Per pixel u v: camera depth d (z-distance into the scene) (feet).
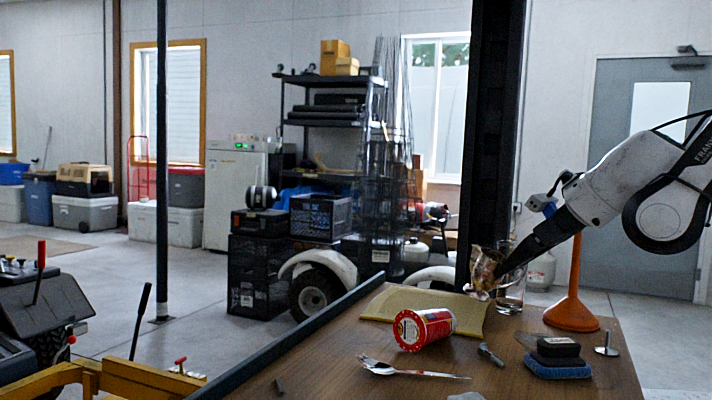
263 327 10.397
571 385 2.428
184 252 16.897
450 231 15.006
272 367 2.489
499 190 4.233
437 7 15.477
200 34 19.169
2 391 5.044
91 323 10.229
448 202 15.818
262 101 18.288
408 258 10.076
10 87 23.789
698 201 2.170
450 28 15.312
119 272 14.110
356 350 2.737
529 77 14.570
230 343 9.512
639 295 13.898
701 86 12.935
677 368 9.212
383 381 2.389
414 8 15.768
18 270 6.412
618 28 13.569
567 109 14.232
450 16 15.340
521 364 2.644
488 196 4.564
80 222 19.360
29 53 23.151
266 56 18.071
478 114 4.464
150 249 17.137
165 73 9.988
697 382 8.670
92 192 20.848
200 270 14.679
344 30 16.777
